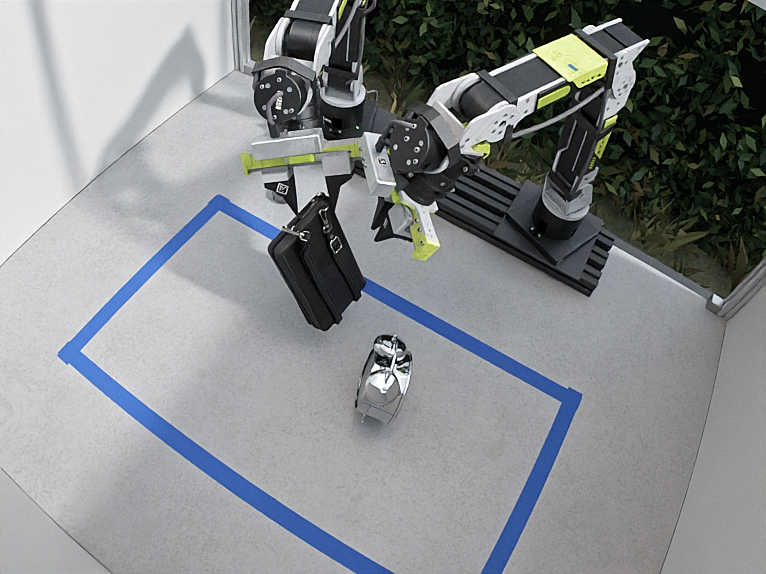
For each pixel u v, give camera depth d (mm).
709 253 2475
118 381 858
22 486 730
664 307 1081
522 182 2497
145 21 983
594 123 811
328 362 929
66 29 819
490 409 915
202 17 1127
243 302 973
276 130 688
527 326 1016
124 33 951
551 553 785
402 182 715
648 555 790
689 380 989
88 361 868
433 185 708
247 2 1190
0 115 785
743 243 2379
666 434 919
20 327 881
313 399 889
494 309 1028
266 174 789
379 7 2762
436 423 890
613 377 975
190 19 1097
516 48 2386
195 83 1236
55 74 853
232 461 814
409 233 750
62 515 719
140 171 1117
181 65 1156
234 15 1208
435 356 959
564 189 948
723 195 2276
